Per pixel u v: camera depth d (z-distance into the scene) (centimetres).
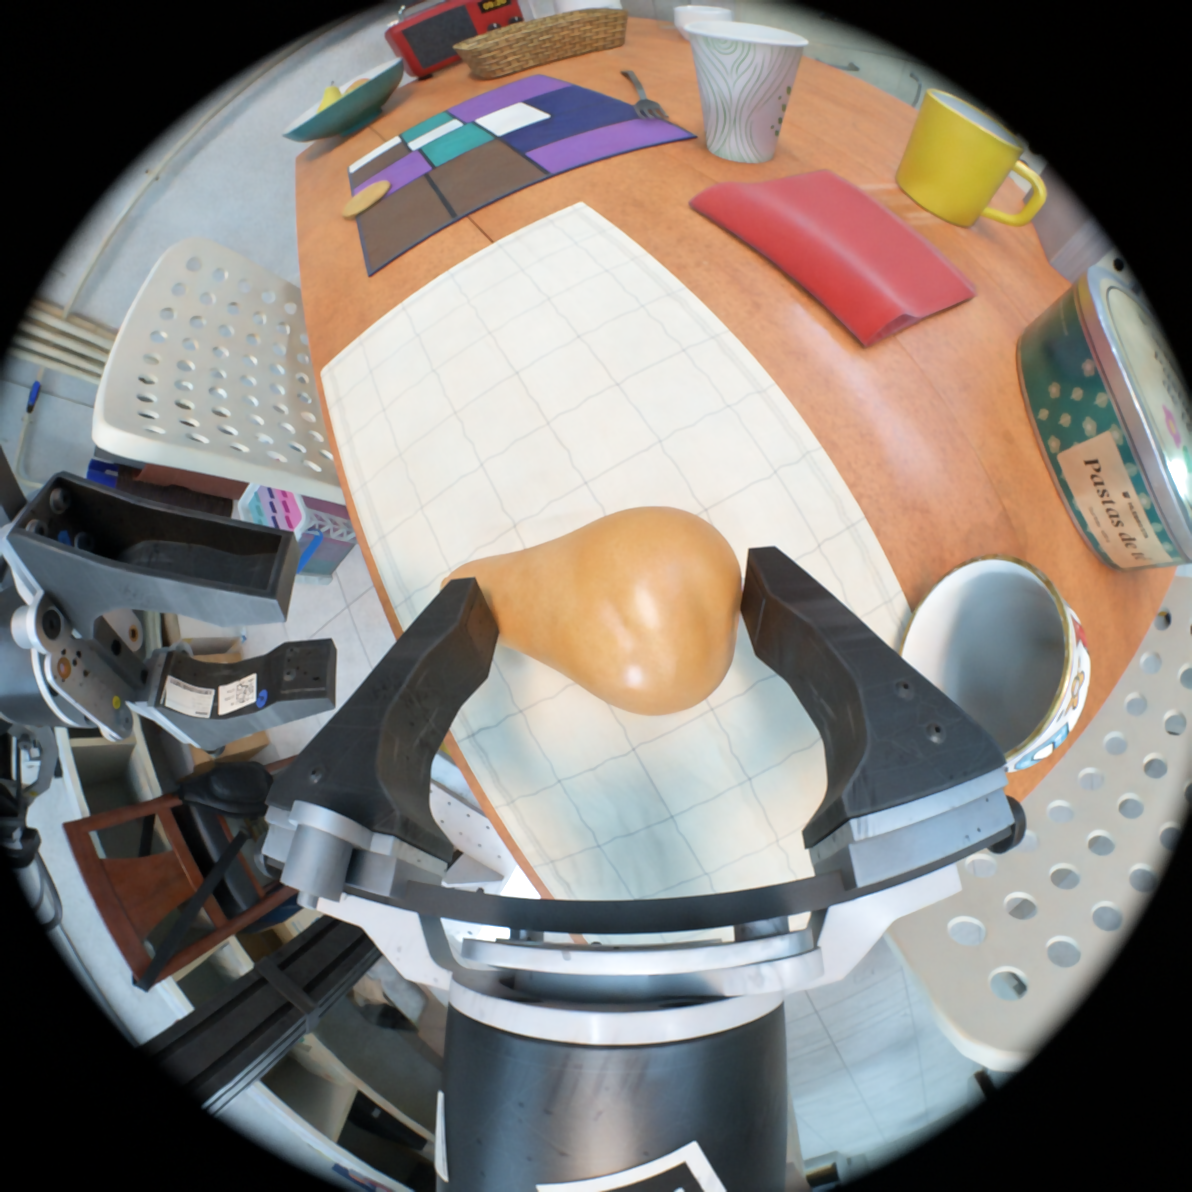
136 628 8.9
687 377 16.3
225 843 67.9
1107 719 13.9
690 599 9.8
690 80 16.7
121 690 8.0
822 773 14.7
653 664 9.8
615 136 17.5
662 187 16.9
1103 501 8.6
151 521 6.2
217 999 10.5
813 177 14.4
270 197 44.5
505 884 43.9
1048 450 11.5
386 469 19.1
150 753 82.1
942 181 9.6
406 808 7.2
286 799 6.7
